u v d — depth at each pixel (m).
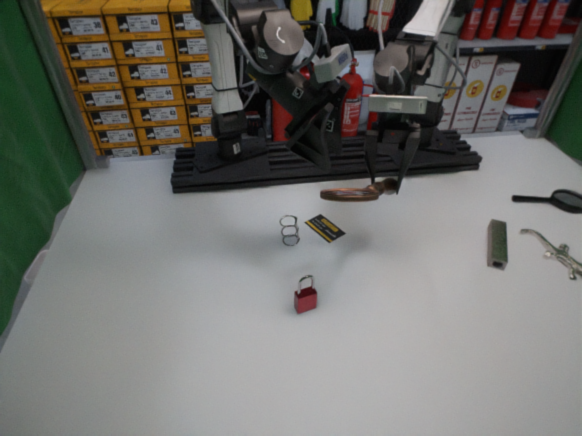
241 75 0.858
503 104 2.503
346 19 2.247
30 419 0.562
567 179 1.036
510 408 0.575
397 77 0.608
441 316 0.701
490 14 2.215
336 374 0.617
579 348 0.651
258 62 0.569
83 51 1.958
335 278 0.770
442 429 0.553
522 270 0.786
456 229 0.882
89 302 0.724
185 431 0.551
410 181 1.027
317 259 0.810
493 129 2.620
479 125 2.581
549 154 1.135
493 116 2.551
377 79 0.649
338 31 2.245
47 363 0.630
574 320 0.693
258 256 0.816
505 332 0.675
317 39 0.525
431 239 0.856
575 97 1.105
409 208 0.940
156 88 2.134
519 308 0.714
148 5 1.878
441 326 0.685
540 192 0.991
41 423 0.558
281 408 0.576
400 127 0.639
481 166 1.084
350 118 2.280
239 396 0.590
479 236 0.864
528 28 2.281
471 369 0.623
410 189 1.000
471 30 2.250
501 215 0.920
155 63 2.047
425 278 0.770
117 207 0.942
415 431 0.551
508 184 1.018
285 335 0.671
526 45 2.235
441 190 0.997
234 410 0.574
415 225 0.892
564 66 1.080
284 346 0.655
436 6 0.715
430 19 0.707
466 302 0.725
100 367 0.625
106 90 2.073
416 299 0.730
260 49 0.525
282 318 0.698
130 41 1.958
